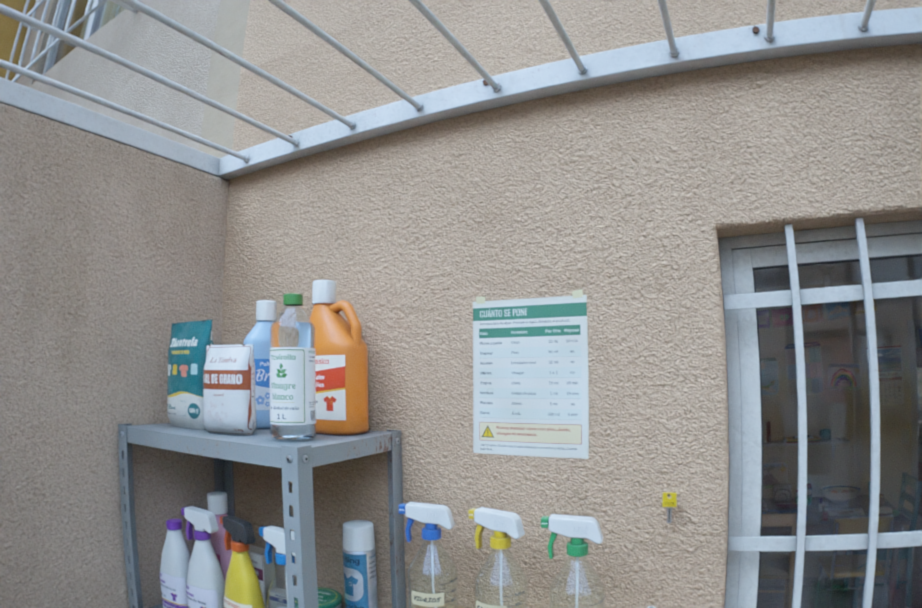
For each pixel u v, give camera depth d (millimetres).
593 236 954
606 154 957
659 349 884
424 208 1116
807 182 795
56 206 968
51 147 956
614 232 938
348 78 1252
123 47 1828
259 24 1440
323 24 1317
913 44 717
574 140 986
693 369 855
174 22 747
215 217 1360
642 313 903
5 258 867
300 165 1289
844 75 773
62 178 980
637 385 894
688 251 877
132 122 1702
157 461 1145
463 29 1122
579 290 955
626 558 866
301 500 812
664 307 887
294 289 1254
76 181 1010
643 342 897
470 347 1039
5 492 822
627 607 853
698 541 817
